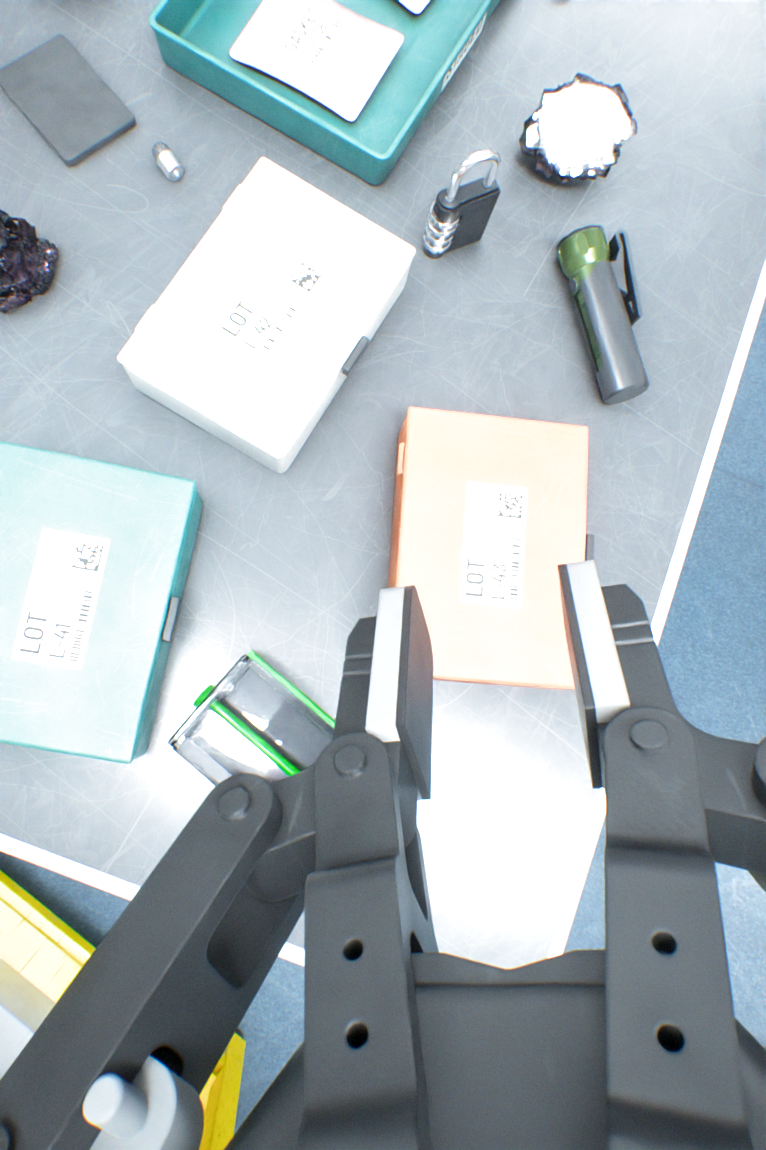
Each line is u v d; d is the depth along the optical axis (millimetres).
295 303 531
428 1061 78
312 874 94
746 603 1495
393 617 135
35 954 1117
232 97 597
